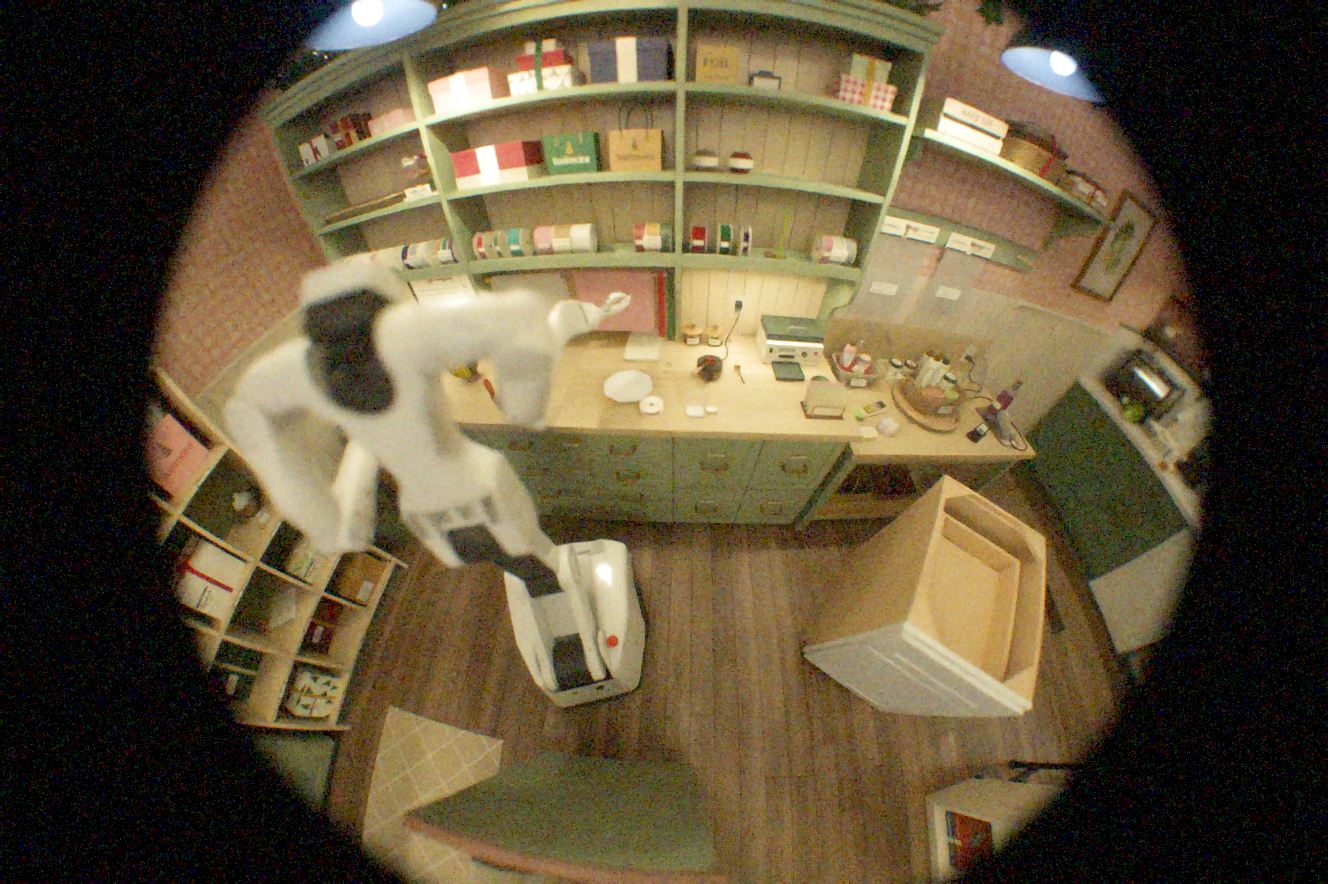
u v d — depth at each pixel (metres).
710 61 0.602
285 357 0.273
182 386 0.508
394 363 0.324
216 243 0.546
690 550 1.622
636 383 1.166
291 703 0.650
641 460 1.195
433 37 0.448
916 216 0.971
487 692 1.093
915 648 0.602
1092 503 1.314
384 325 0.309
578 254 0.967
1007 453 1.097
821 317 1.298
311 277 0.273
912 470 1.782
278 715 0.572
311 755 0.587
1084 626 1.095
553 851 0.316
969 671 0.527
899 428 1.191
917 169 0.860
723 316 1.376
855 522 1.731
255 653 0.616
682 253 0.971
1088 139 0.557
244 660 0.559
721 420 1.051
